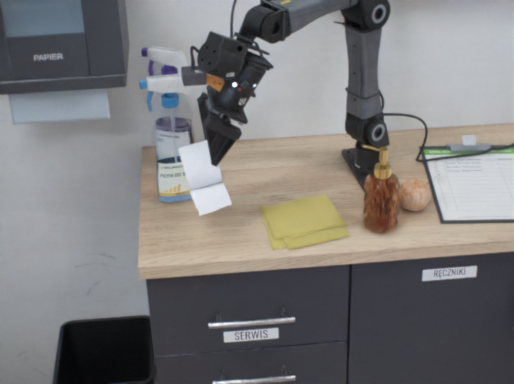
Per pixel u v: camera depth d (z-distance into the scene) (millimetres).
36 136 2152
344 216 1904
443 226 1863
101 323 2400
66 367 2342
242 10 2047
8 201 2230
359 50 1872
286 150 2153
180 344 1887
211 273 1790
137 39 2058
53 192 2229
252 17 1694
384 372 1978
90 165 2203
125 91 2117
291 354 1928
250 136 2204
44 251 2310
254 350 1913
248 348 1914
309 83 2150
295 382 1968
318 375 1964
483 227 1856
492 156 2098
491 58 2161
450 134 2203
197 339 1885
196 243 1832
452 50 2142
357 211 1919
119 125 2158
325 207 1925
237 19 2056
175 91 1857
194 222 1898
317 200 1949
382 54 2131
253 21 1691
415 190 1883
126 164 2210
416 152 2130
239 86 1705
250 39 1739
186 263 1775
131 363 2464
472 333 1947
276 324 1885
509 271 1874
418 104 2204
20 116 1935
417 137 2193
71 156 2186
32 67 1827
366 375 1977
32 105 1925
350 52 1897
